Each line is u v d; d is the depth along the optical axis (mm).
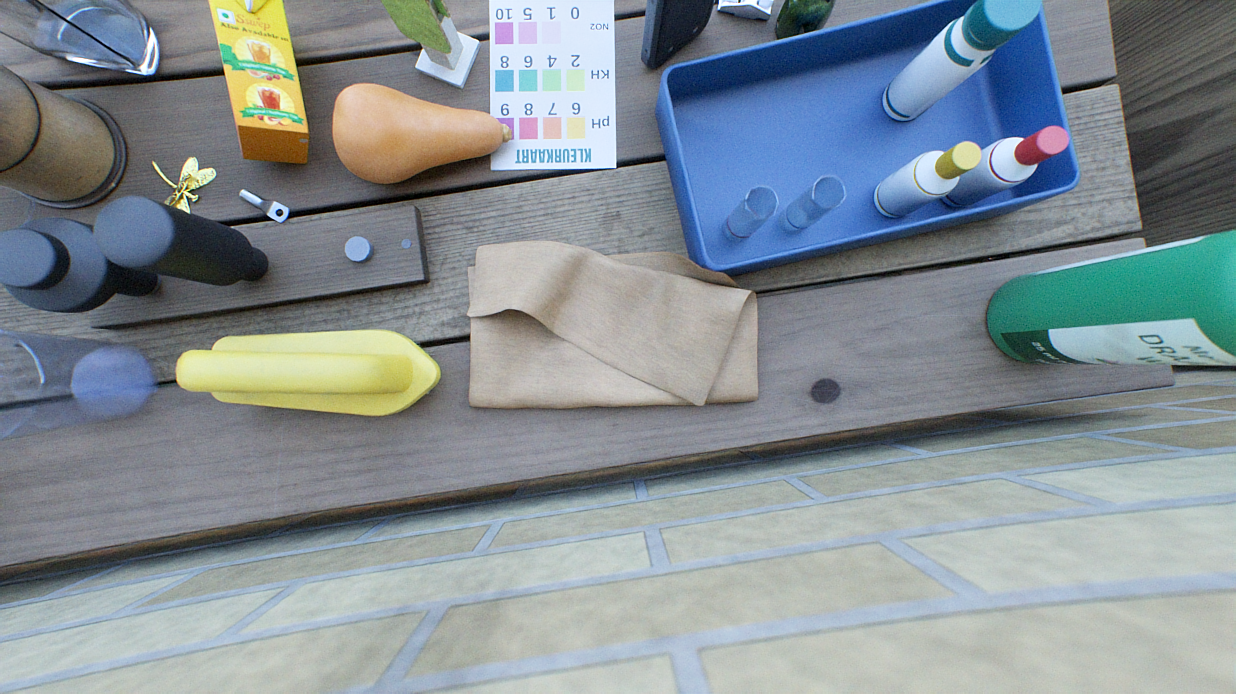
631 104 386
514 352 367
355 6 390
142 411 380
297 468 378
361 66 389
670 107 335
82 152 362
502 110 385
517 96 385
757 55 343
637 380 368
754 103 381
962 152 302
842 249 362
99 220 275
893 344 378
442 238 383
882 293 380
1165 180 540
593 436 377
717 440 376
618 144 385
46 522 378
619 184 384
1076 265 326
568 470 376
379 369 312
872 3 388
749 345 354
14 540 377
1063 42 385
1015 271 379
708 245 378
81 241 309
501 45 387
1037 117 348
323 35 390
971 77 381
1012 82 361
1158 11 533
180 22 390
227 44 325
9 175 343
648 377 364
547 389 363
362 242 363
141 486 378
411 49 394
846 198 378
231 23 328
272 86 335
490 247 370
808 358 378
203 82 389
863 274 381
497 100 385
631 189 384
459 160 368
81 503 378
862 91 381
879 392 377
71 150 356
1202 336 255
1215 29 494
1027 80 350
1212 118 502
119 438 380
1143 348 283
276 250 370
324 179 386
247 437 379
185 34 390
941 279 380
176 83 389
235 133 387
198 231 294
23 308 383
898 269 381
